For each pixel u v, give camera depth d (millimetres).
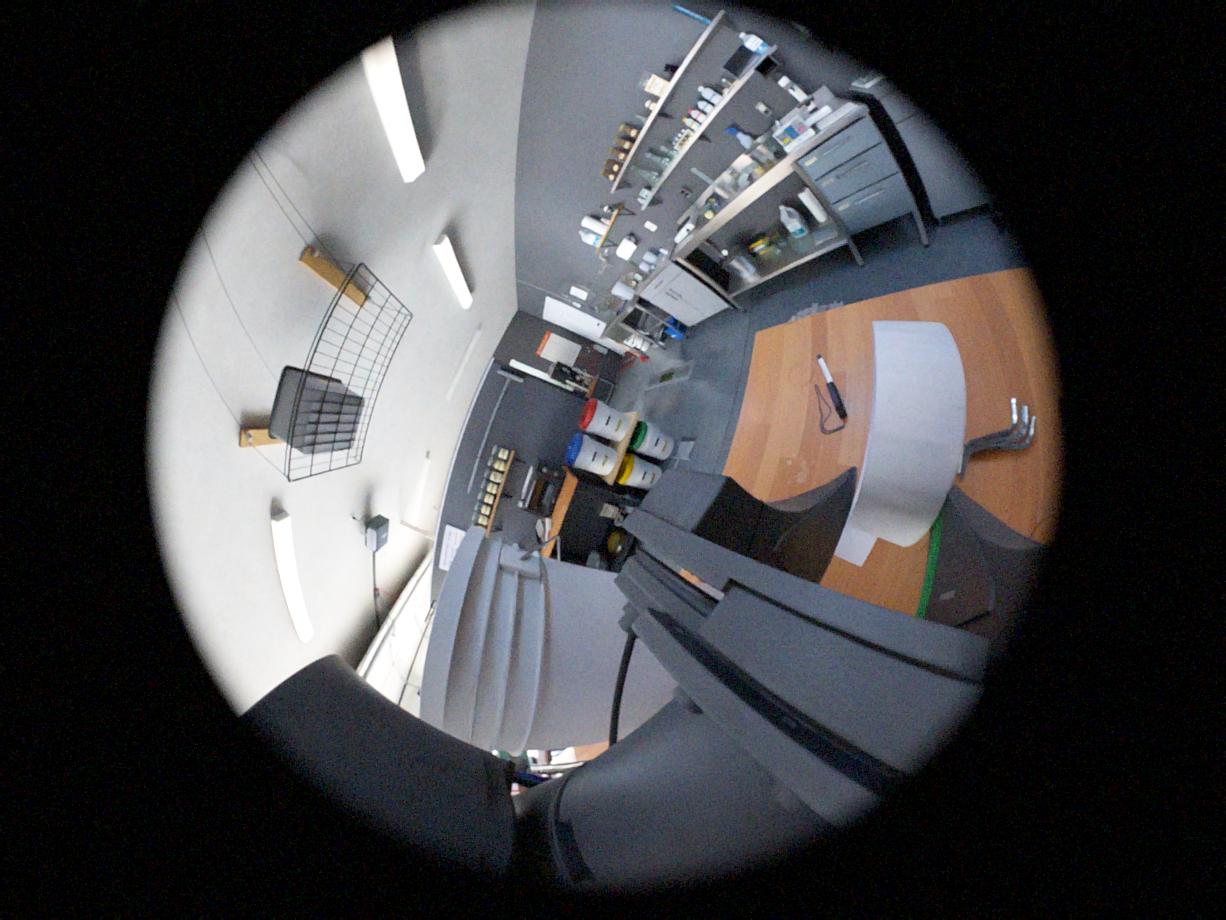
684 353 2712
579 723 106
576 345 5145
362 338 936
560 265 2814
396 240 740
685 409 2303
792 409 365
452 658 99
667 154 864
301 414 411
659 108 431
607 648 165
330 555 915
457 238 1322
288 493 521
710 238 1598
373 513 1663
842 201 379
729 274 1927
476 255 1808
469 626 125
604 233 1824
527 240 2356
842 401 255
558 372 4526
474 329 2961
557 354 5028
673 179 1094
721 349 2033
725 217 963
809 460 303
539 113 571
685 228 1300
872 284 602
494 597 159
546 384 2185
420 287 1293
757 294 1682
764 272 1301
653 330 3852
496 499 1944
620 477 2174
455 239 1307
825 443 281
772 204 922
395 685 1268
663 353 3307
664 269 1817
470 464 2002
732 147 611
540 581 203
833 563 200
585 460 2012
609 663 153
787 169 425
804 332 361
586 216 1722
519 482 2166
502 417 2076
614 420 2066
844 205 391
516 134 759
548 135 805
